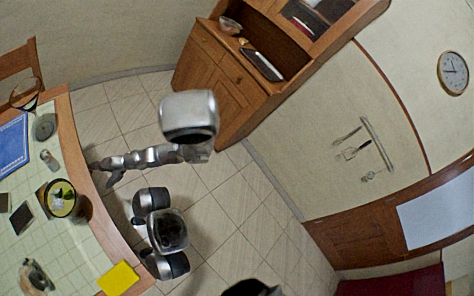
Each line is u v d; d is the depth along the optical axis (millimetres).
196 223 1158
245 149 1820
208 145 305
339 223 1428
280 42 1085
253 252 1286
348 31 625
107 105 1121
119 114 1165
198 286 919
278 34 1060
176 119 164
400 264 1026
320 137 1256
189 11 1139
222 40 952
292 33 785
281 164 1620
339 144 1121
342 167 1224
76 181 307
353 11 513
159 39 1242
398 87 714
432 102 566
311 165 1411
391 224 1044
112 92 1194
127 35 957
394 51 626
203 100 183
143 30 1027
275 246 1434
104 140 1007
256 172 1750
